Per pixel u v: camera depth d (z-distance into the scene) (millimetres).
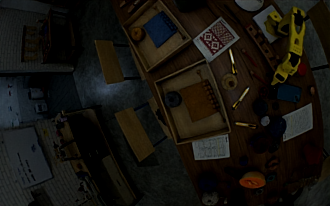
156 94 779
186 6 593
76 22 2675
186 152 685
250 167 470
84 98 2522
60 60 2422
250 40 480
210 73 599
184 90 667
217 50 578
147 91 1686
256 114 454
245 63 505
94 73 2279
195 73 642
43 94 4173
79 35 2575
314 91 263
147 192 1790
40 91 4088
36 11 2243
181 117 693
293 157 319
